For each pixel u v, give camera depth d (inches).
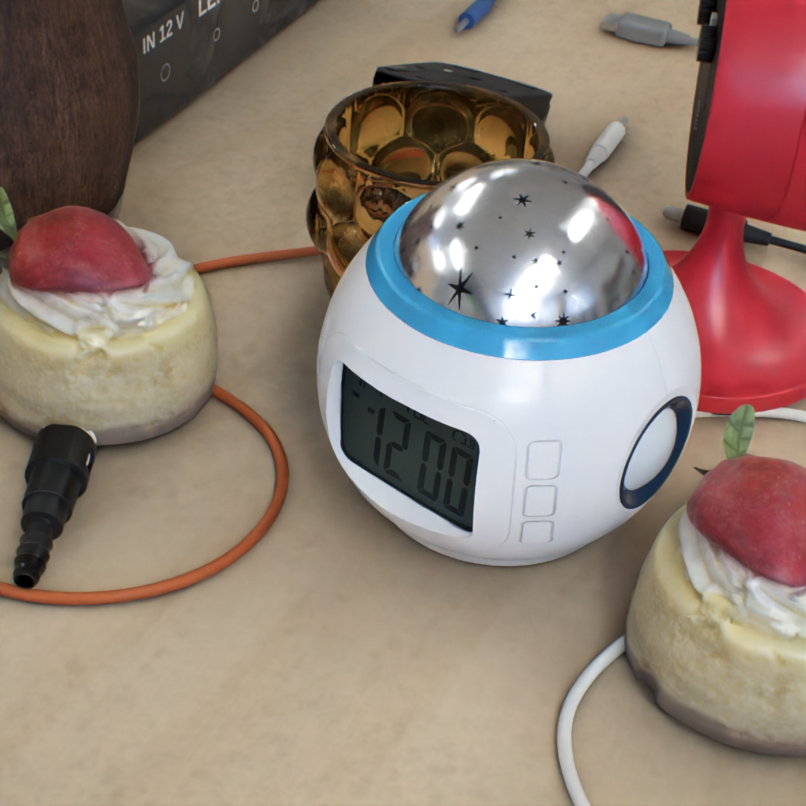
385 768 17.67
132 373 20.96
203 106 29.64
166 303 21.13
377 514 20.99
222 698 18.31
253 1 30.53
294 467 21.63
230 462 21.62
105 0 22.77
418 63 28.94
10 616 19.10
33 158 22.54
